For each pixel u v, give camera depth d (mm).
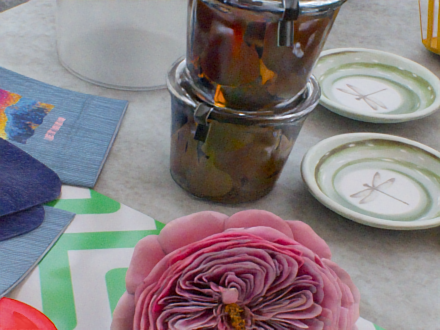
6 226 505
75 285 482
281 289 425
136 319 408
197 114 488
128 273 418
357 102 646
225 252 411
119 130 599
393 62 678
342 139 585
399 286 512
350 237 540
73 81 639
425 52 733
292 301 423
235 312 428
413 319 493
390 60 678
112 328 416
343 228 546
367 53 679
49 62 655
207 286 423
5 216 512
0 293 455
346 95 652
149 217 532
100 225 522
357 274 516
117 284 486
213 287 413
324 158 577
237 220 429
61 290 478
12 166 546
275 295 427
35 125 585
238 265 411
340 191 562
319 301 423
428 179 578
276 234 420
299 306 423
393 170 585
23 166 548
